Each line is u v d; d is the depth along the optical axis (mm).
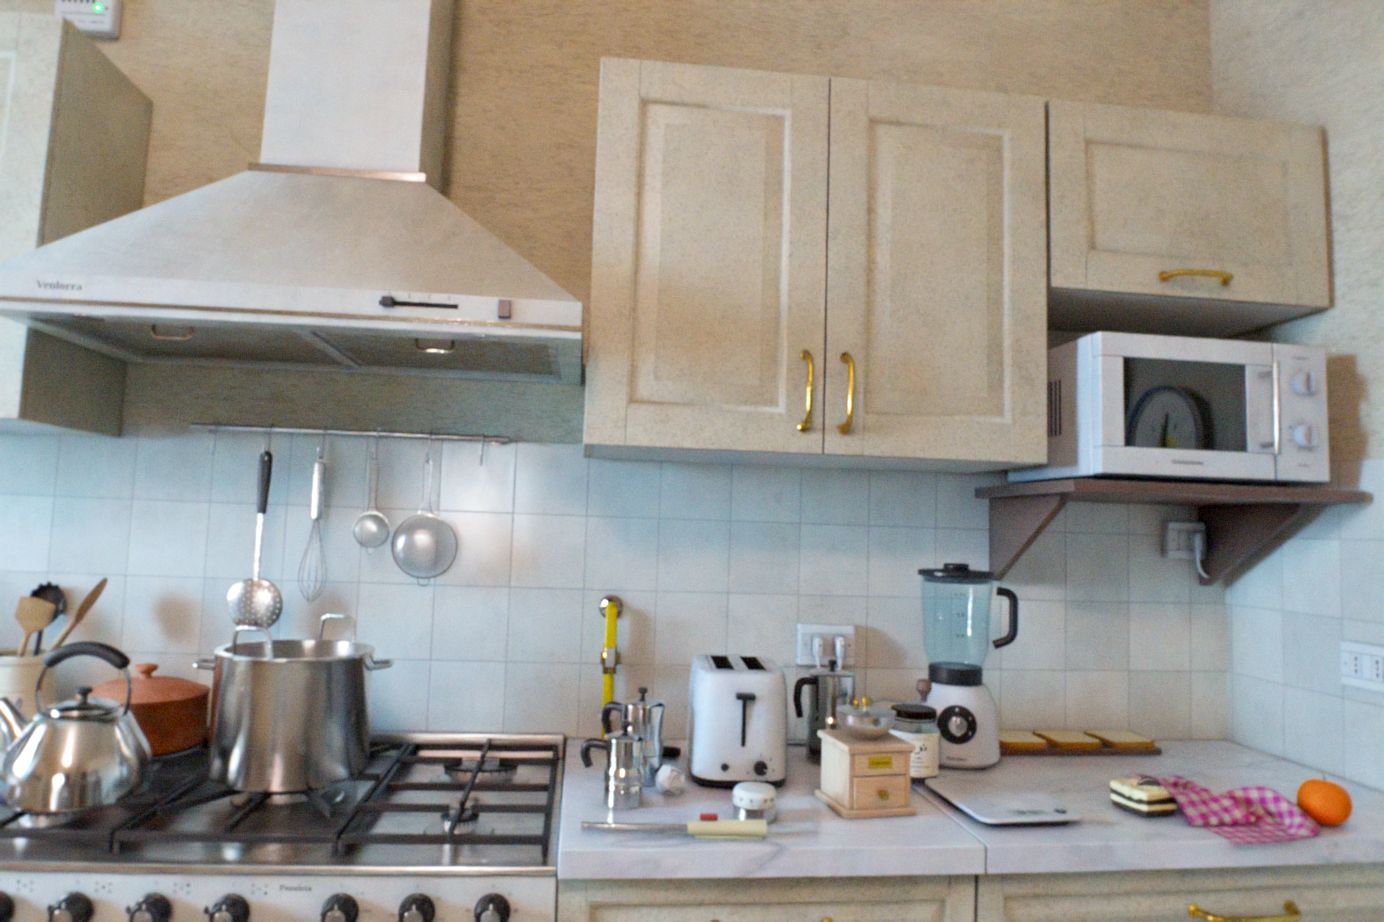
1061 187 1667
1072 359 1680
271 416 1794
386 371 1790
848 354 1593
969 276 1633
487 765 1593
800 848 1221
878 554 1909
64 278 1312
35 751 1221
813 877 1248
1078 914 1287
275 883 1168
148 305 1320
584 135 1914
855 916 1253
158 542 1749
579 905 1210
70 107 1527
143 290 1324
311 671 1372
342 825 1249
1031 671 1925
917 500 1929
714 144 1600
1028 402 1624
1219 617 1984
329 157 1600
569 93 1918
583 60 1928
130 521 1747
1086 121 1685
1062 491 1581
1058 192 1666
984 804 1383
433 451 1824
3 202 1454
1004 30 2046
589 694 1818
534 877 1206
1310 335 1779
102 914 1141
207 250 1392
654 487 1868
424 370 1799
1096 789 1544
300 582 1773
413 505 1810
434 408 1831
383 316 1357
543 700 1807
